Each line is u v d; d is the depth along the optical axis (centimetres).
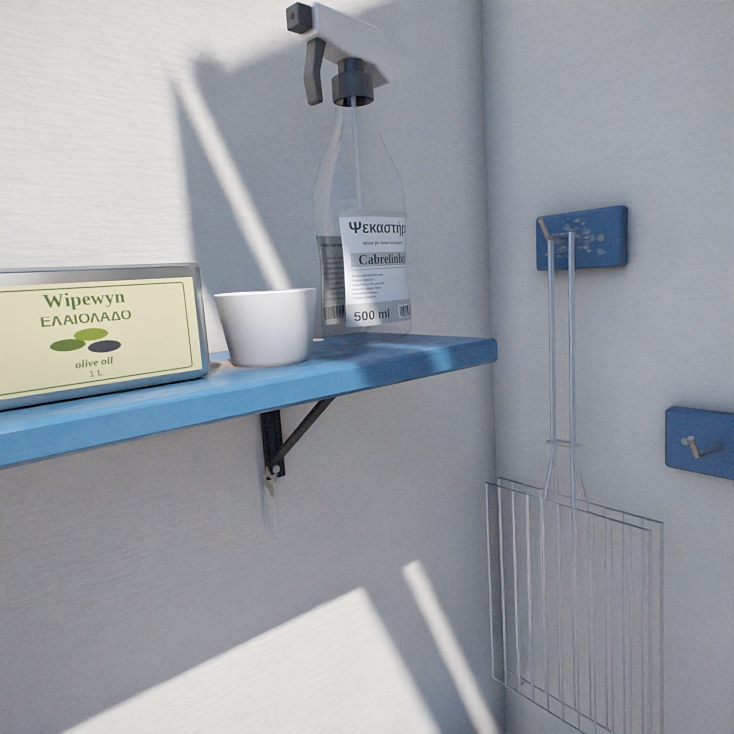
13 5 41.2
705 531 59.0
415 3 63.7
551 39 64.0
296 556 59.5
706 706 61.6
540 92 65.8
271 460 55.7
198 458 52.1
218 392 33.4
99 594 47.7
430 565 72.0
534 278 69.8
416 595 70.9
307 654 61.3
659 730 66.1
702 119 53.9
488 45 70.2
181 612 52.2
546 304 69.1
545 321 69.5
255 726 58.0
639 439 62.8
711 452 53.4
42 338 31.0
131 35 46.1
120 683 49.4
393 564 68.1
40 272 30.8
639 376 61.7
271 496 57.1
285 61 54.5
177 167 49.0
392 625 68.7
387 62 50.0
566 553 72.0
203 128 50.1
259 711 58.2
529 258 69.9
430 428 70.2
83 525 46.5
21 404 30.8
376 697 68.0
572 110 63.2
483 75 71.2
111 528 47.9
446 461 72.4
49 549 45.2
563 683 75.4
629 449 63.8
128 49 46.0
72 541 46.1
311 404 59.2
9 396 30.3
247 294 38.6
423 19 64.6
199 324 36.4
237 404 34.1
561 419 69.8
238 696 56.5
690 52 53.9
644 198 58.8
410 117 64.5
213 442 52.9
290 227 56.1
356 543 64.3
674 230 57.0
